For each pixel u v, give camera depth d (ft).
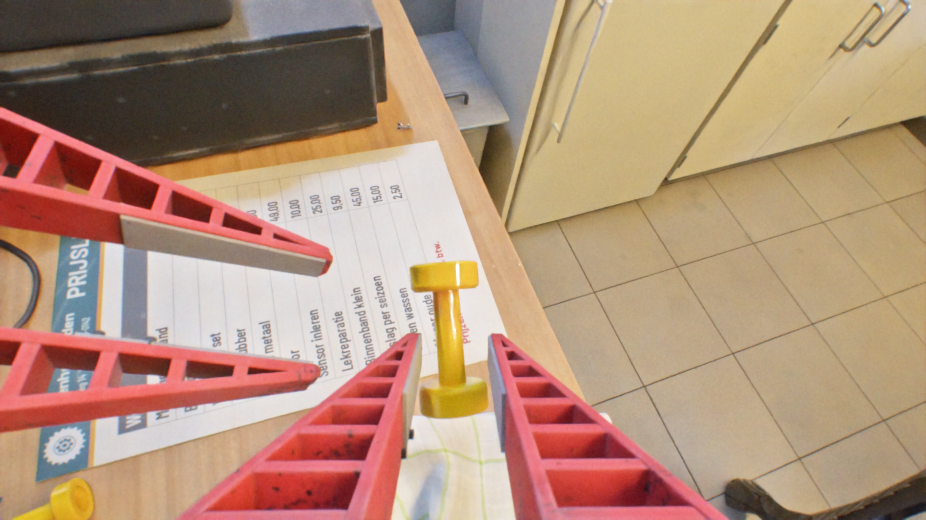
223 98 1.208
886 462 4.303
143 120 1.184
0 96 1.029
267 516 0.234
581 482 0.281
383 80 1.377
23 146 0.439
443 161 1.427
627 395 4.370
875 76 4.881
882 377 4.706
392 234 1.286
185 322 1.117
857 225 5.628
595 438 0.328
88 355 0.379
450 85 3.673
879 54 4.551
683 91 3.936
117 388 0.367
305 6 1.183
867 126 5.859
